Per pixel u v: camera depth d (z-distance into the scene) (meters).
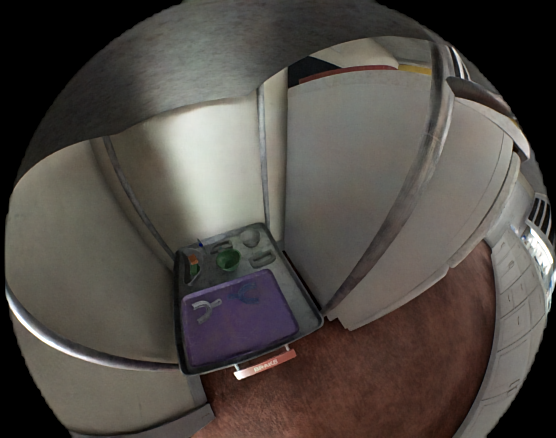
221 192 0.495
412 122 0.098
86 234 0.156
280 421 0.335
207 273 0.498
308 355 0.528
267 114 0.336
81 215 0.134
